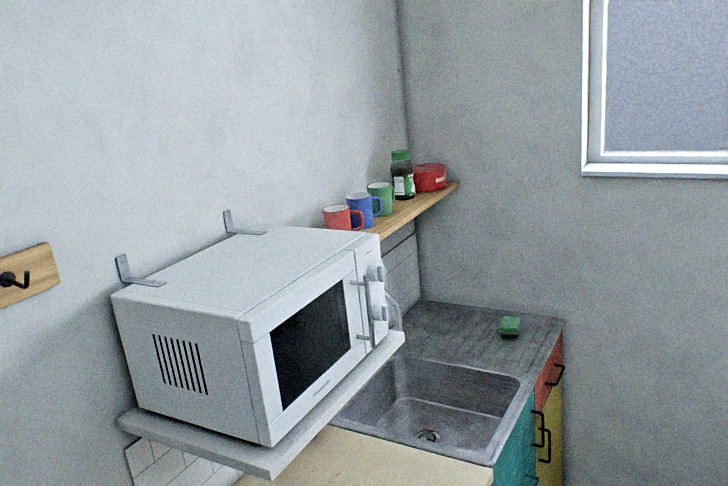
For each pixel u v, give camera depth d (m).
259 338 1.031
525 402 1.789
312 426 1.161
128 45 1.216
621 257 2.090
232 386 1.082
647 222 2.010
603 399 2.298
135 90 1.238
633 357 2.186
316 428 1.172
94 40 1.149
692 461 2.206
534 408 1.972
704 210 1.915
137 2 1.227
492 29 2.051
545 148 2.095
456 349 2.127
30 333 1.082
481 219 2.301
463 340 2.182
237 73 1.494
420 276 2.521
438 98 2.226
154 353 1.167
